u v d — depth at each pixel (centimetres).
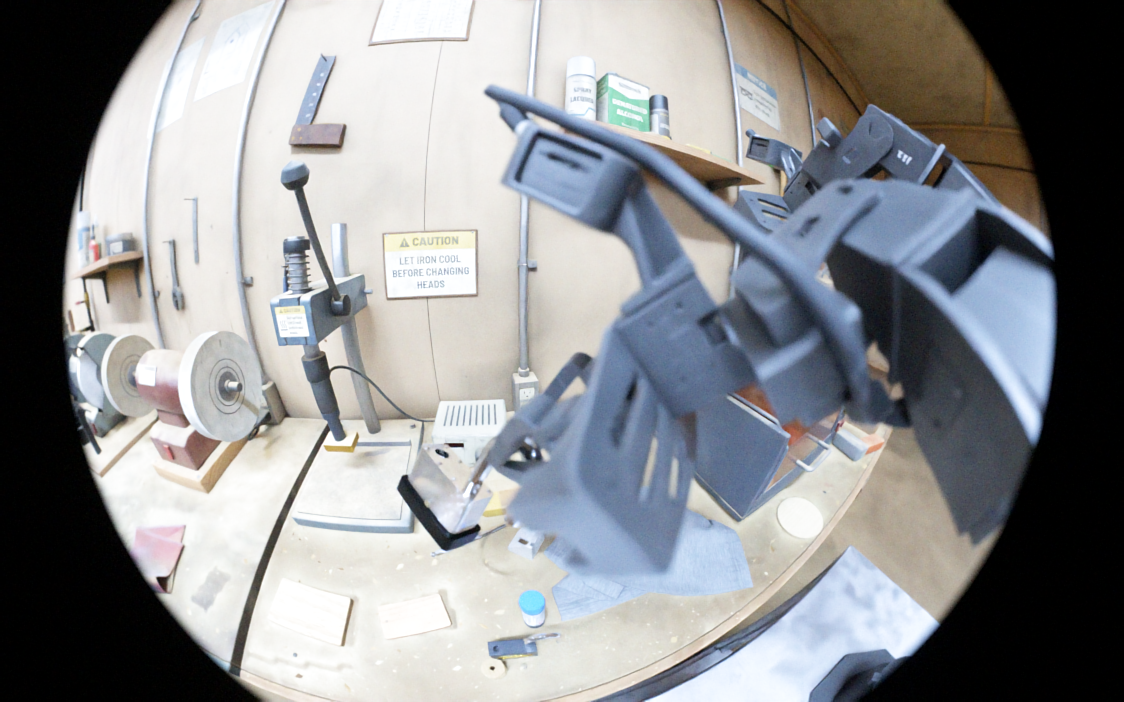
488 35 42.8
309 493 28.7
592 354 70.9
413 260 52.0
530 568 28.1
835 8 45.3
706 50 58.1
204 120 22.0
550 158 8.8
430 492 15.4
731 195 73.2
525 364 62.9
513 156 8.9
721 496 36.4
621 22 49.5
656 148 48.7
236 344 30.2
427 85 43.0
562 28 46.6
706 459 41.2
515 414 10.1
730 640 33.8
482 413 51.4
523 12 42.7
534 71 46.6
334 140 38.5
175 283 27.8
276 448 37.5
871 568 14.8
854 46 62.7
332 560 21.3
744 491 32.1
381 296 51.8
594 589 24.5
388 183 46.6
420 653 13.1
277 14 19.5
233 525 16.6
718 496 37.1
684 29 54.2
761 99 68.6
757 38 61.9
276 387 46.4
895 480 77.8
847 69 84.5
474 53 43.5
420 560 26.4
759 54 64.0
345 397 53.5
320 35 29.1
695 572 25.2
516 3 41.4
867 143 9.0
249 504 22.2
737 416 35.8
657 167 7.7
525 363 62.9
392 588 20.8
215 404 22.4
